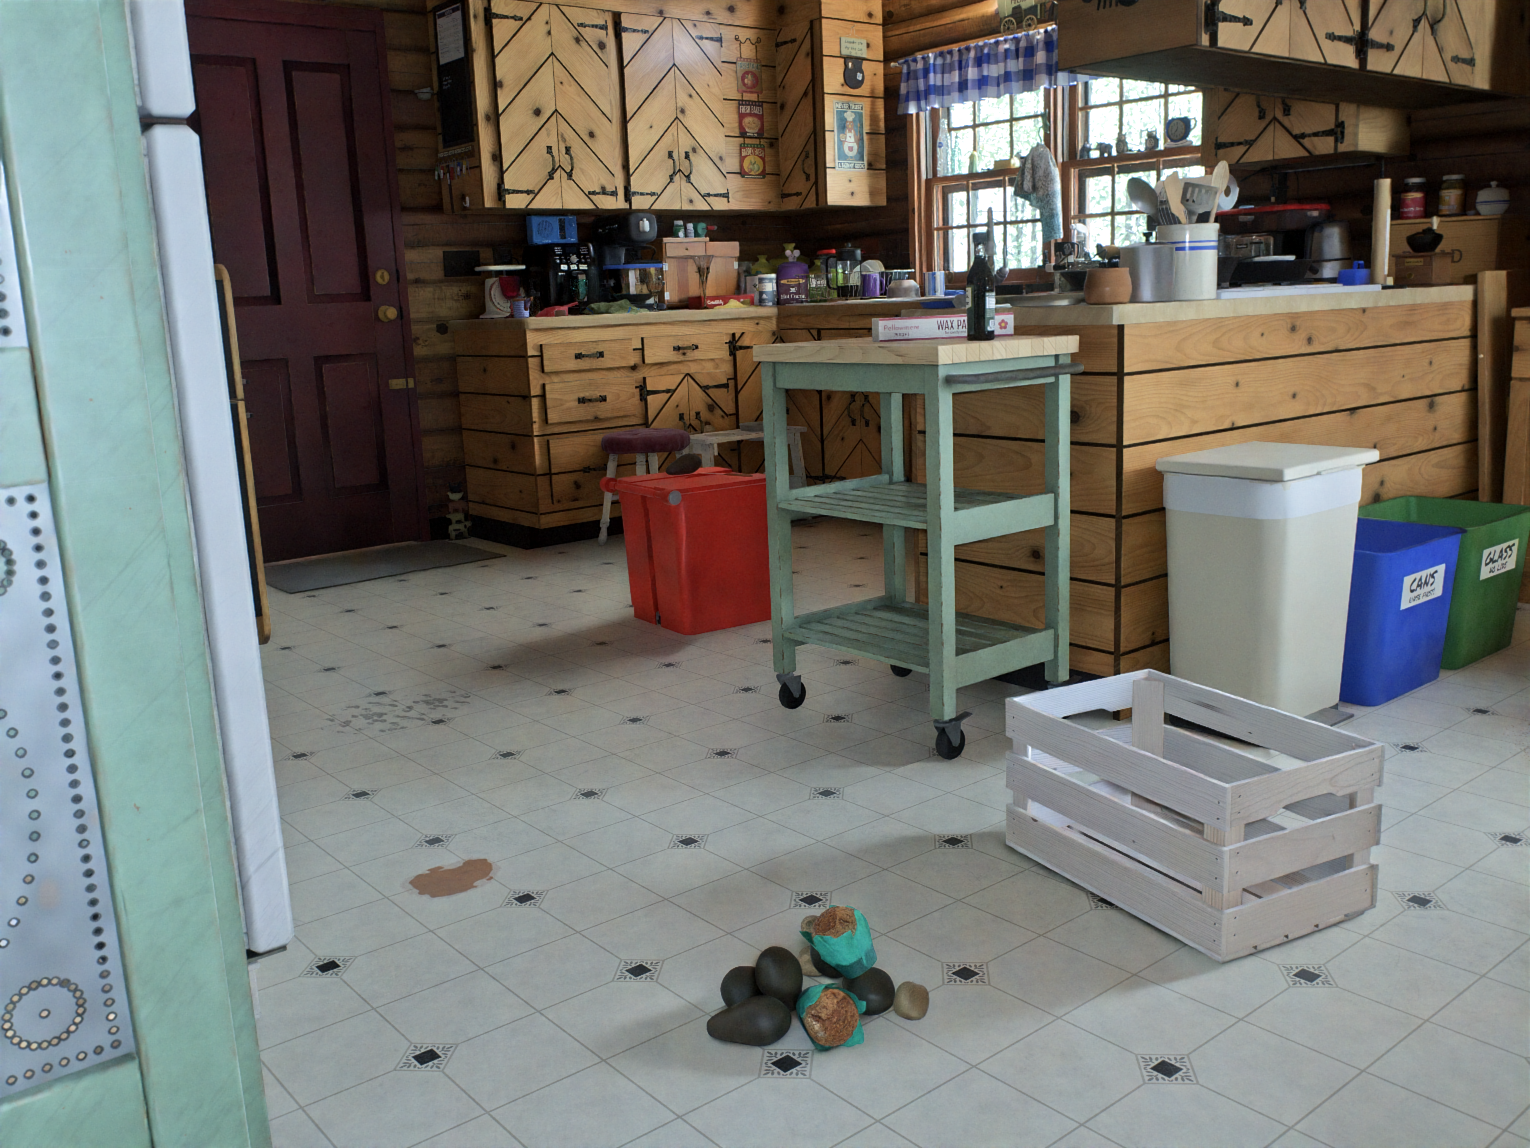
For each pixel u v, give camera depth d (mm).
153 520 615
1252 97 4296
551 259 5486
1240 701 2218
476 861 2375
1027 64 5335
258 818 1758
